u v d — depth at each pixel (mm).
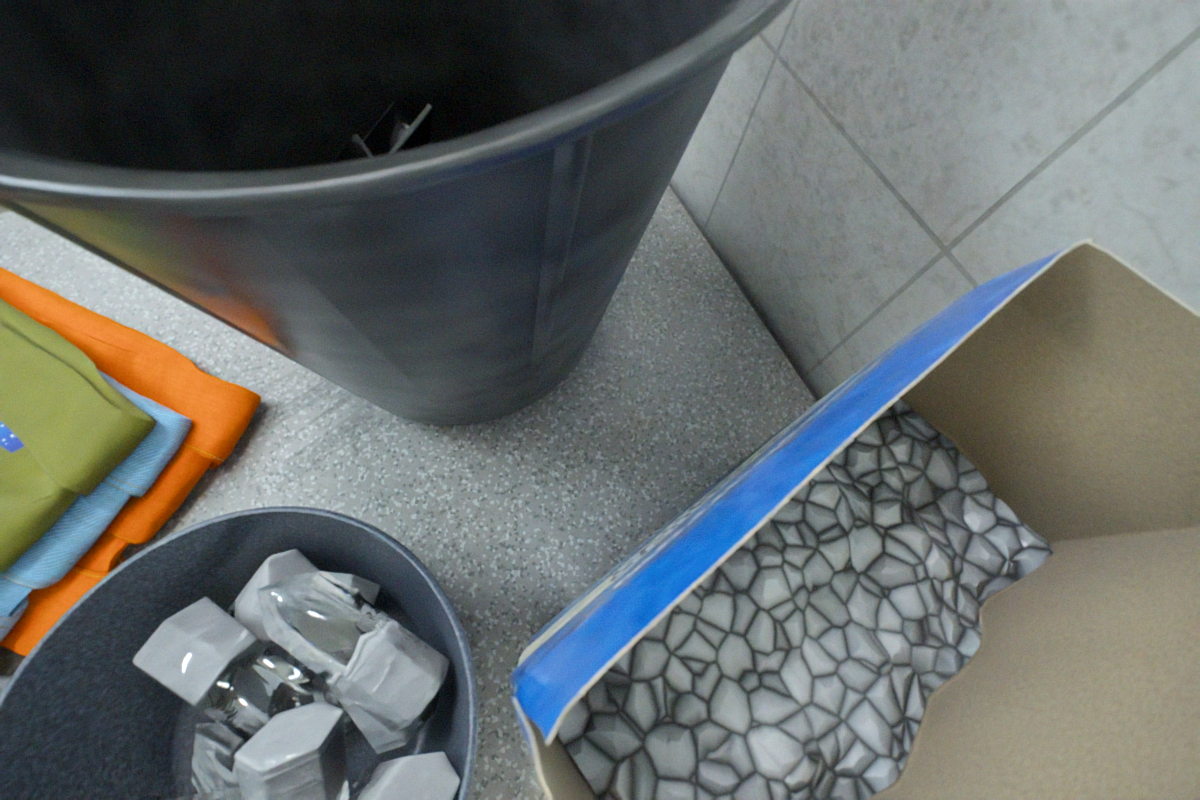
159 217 109
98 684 244
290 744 200
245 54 282
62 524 290
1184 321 126
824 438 119
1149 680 127
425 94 352
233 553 264
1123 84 176
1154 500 161
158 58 247
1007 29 197
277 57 295
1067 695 138
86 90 216
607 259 203
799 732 154
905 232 266
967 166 227
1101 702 130
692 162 410
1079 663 144
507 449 347
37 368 308
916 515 198
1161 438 150
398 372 223
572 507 336
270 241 117
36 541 282
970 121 219
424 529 325
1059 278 142
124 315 366
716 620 167
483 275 154
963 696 164
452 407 297
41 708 227
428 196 112
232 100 285
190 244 119
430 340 190
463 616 308
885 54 240
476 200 119
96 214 112
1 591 280
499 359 235
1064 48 185
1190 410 140
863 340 321
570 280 193
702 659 163
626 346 380
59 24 209
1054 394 166
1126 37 171
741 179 365
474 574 317
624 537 331
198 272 136
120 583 238
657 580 111
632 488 342
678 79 103
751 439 359
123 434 287
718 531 112
